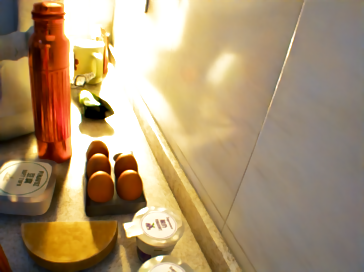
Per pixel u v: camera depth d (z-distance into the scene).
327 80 0.216
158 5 0.584
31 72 0.425
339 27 0.199
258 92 0.301
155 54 0.618
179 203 0.485
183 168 0.506
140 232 0.339
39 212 0.406
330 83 0.213
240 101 0.333
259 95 0.299
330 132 0.217
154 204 0.482
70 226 0.373
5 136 0.537
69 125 0.508
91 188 0.420
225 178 0.375
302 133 0.246
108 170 0.467
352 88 0.195
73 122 0.661
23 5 0.711
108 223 0.391
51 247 0.340
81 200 0.457
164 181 0.539
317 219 0.232
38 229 0.358
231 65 0.345
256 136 0.309
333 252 0.216
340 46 0.201
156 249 0.337
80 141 0.601
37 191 0.399
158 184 0.529
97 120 0.689
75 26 1.093
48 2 0.384
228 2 0.339
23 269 0.330
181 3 0.472
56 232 0.360
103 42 0.920
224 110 0.368
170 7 0.521
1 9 0.943
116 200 0.442
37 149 0.514
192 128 0.462
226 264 0.347
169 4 0.525
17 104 0.500
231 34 0.339
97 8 1.085
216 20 0.370
